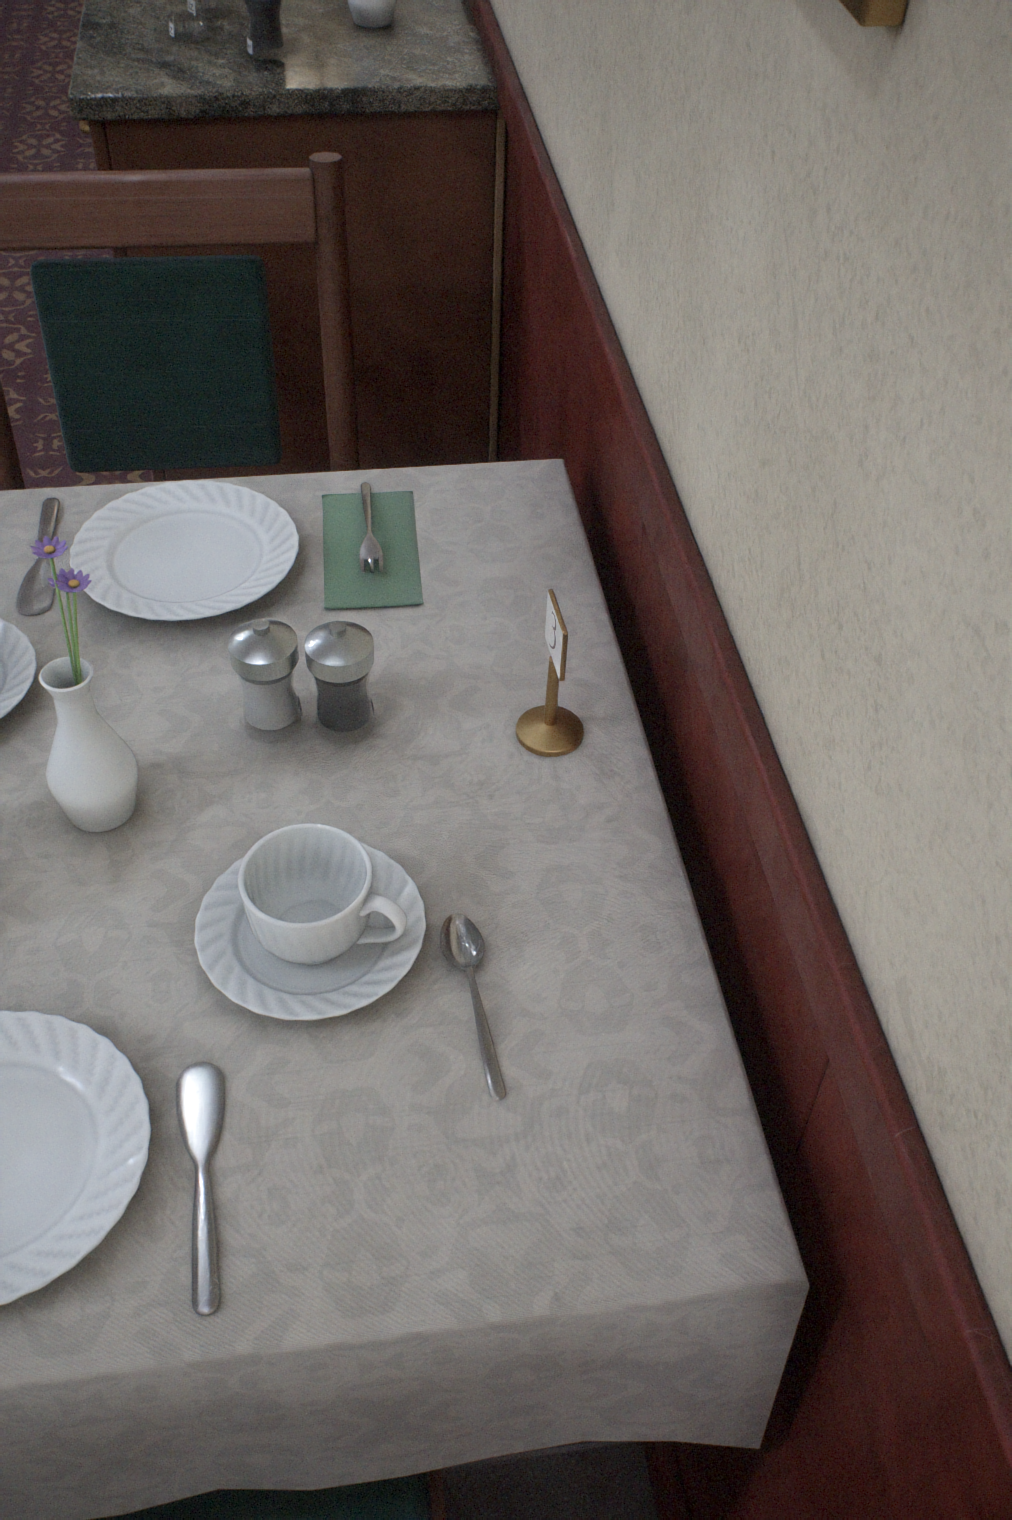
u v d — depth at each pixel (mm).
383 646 1145
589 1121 855
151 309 1493
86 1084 846
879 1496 785
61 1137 828
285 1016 875
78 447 1583
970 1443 615
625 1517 1399
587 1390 856
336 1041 888
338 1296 776
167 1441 819
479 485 1302
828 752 766
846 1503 844
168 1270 783
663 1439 914
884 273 641
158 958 927
